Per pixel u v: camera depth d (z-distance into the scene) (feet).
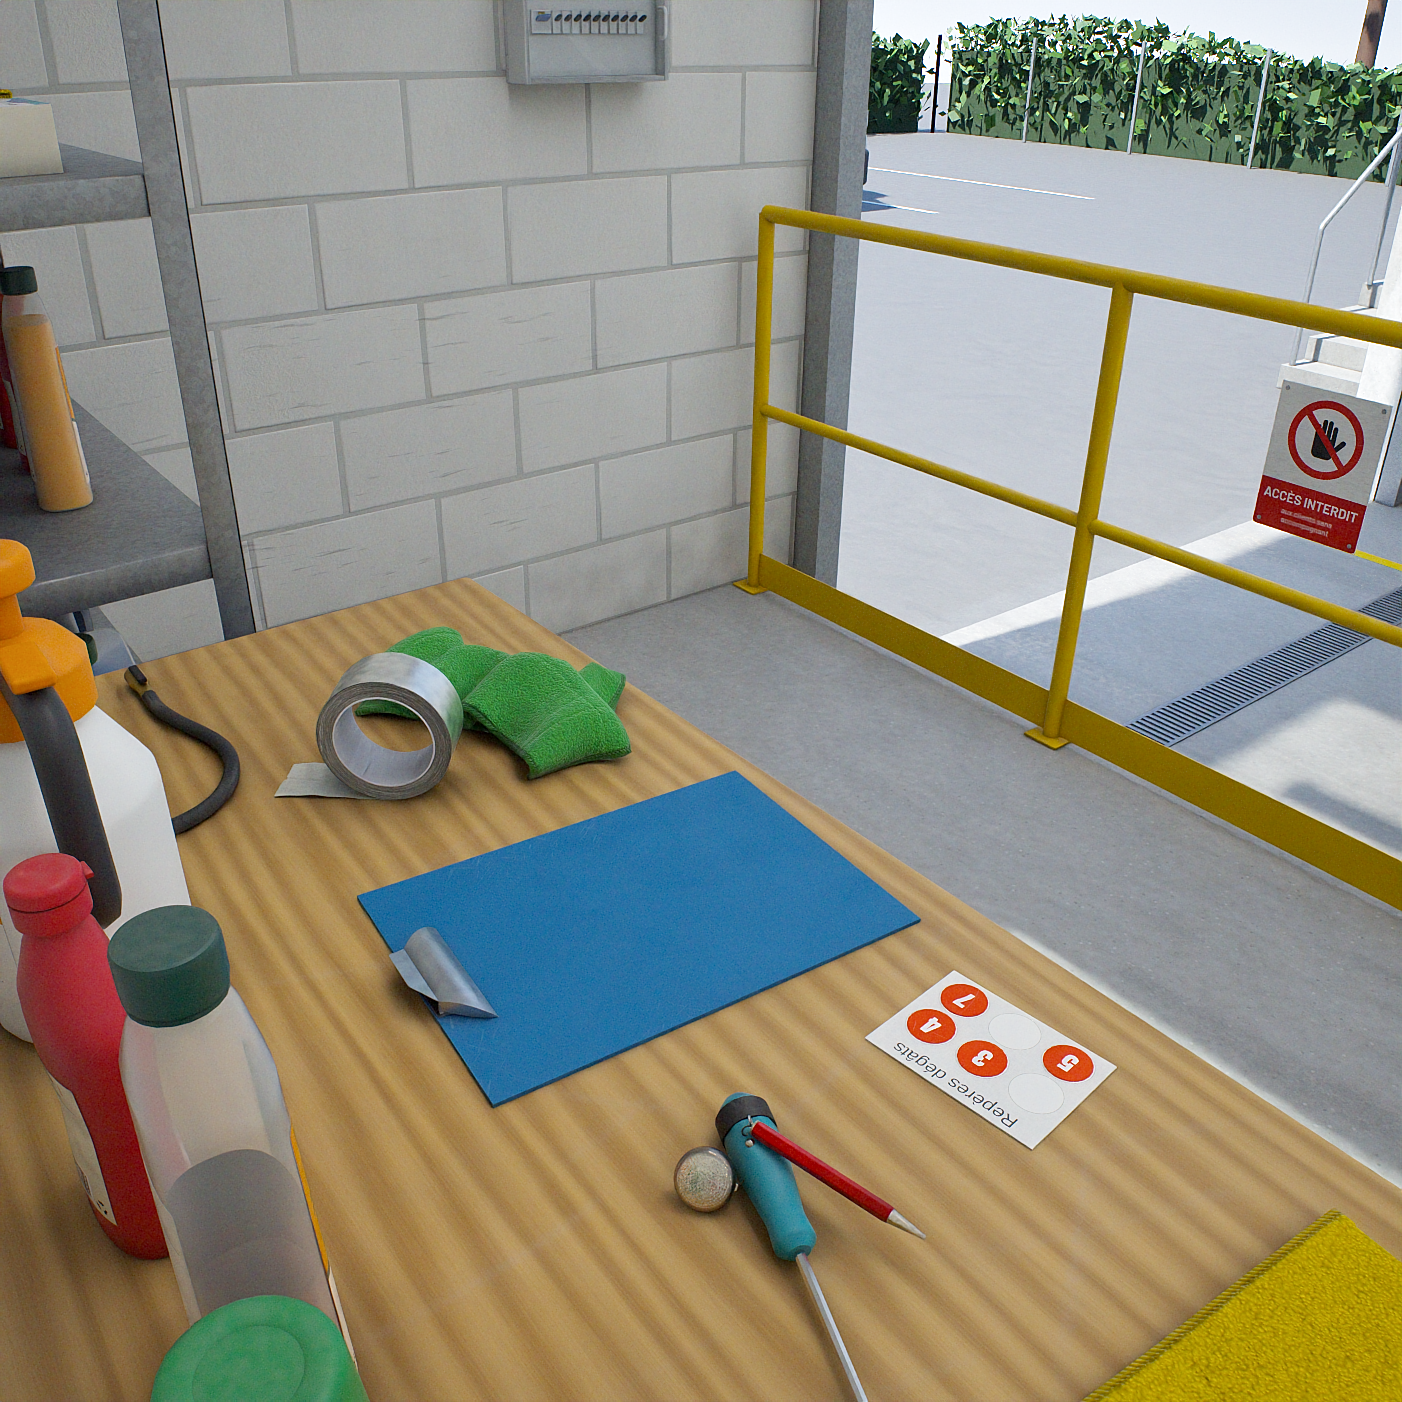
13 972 2.307
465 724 3.507
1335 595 16.811
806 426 10.538
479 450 9.695
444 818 3.154
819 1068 2.417
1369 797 12.367
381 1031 2.488
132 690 3.726
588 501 10.528
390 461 9.266
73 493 4.588
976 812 8.529
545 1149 2.233
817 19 10.007
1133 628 15.783
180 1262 1.520
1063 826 8.390
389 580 9.656
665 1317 1.940
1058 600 16.512
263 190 7.945
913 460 9.685
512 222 9.103
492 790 3.270
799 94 10.196
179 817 3.067
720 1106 2.329
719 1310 1.952
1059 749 9.276
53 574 4.081
